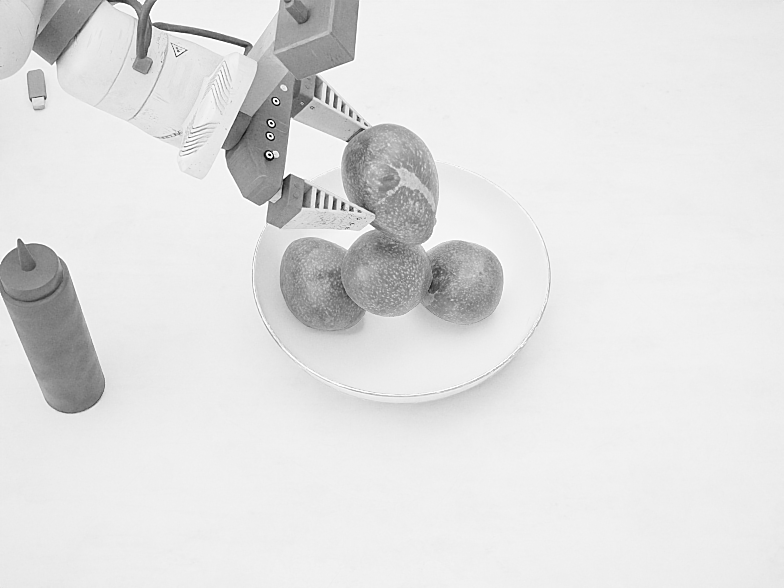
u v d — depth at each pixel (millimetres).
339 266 1132
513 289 1191
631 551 1065
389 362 1159
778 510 1086
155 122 938
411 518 1083
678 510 1086
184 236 1253
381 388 1133
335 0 874
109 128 1333
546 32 1414
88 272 1228
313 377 1111
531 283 1177
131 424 1134
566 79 1373
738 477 1104
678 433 1129
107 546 1068
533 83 1369
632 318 1198
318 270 1127
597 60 1389
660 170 1301
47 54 922
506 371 1165
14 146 1319
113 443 1123
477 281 1122
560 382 1158
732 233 1255
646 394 1151
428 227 1028
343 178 1027
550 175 1297
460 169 1222
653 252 1242
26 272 1008
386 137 1008
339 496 1094
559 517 1083
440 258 1136
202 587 1047
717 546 1068
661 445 1122
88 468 1109
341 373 1143
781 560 1060
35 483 1101
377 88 1365
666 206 1274
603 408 1143
